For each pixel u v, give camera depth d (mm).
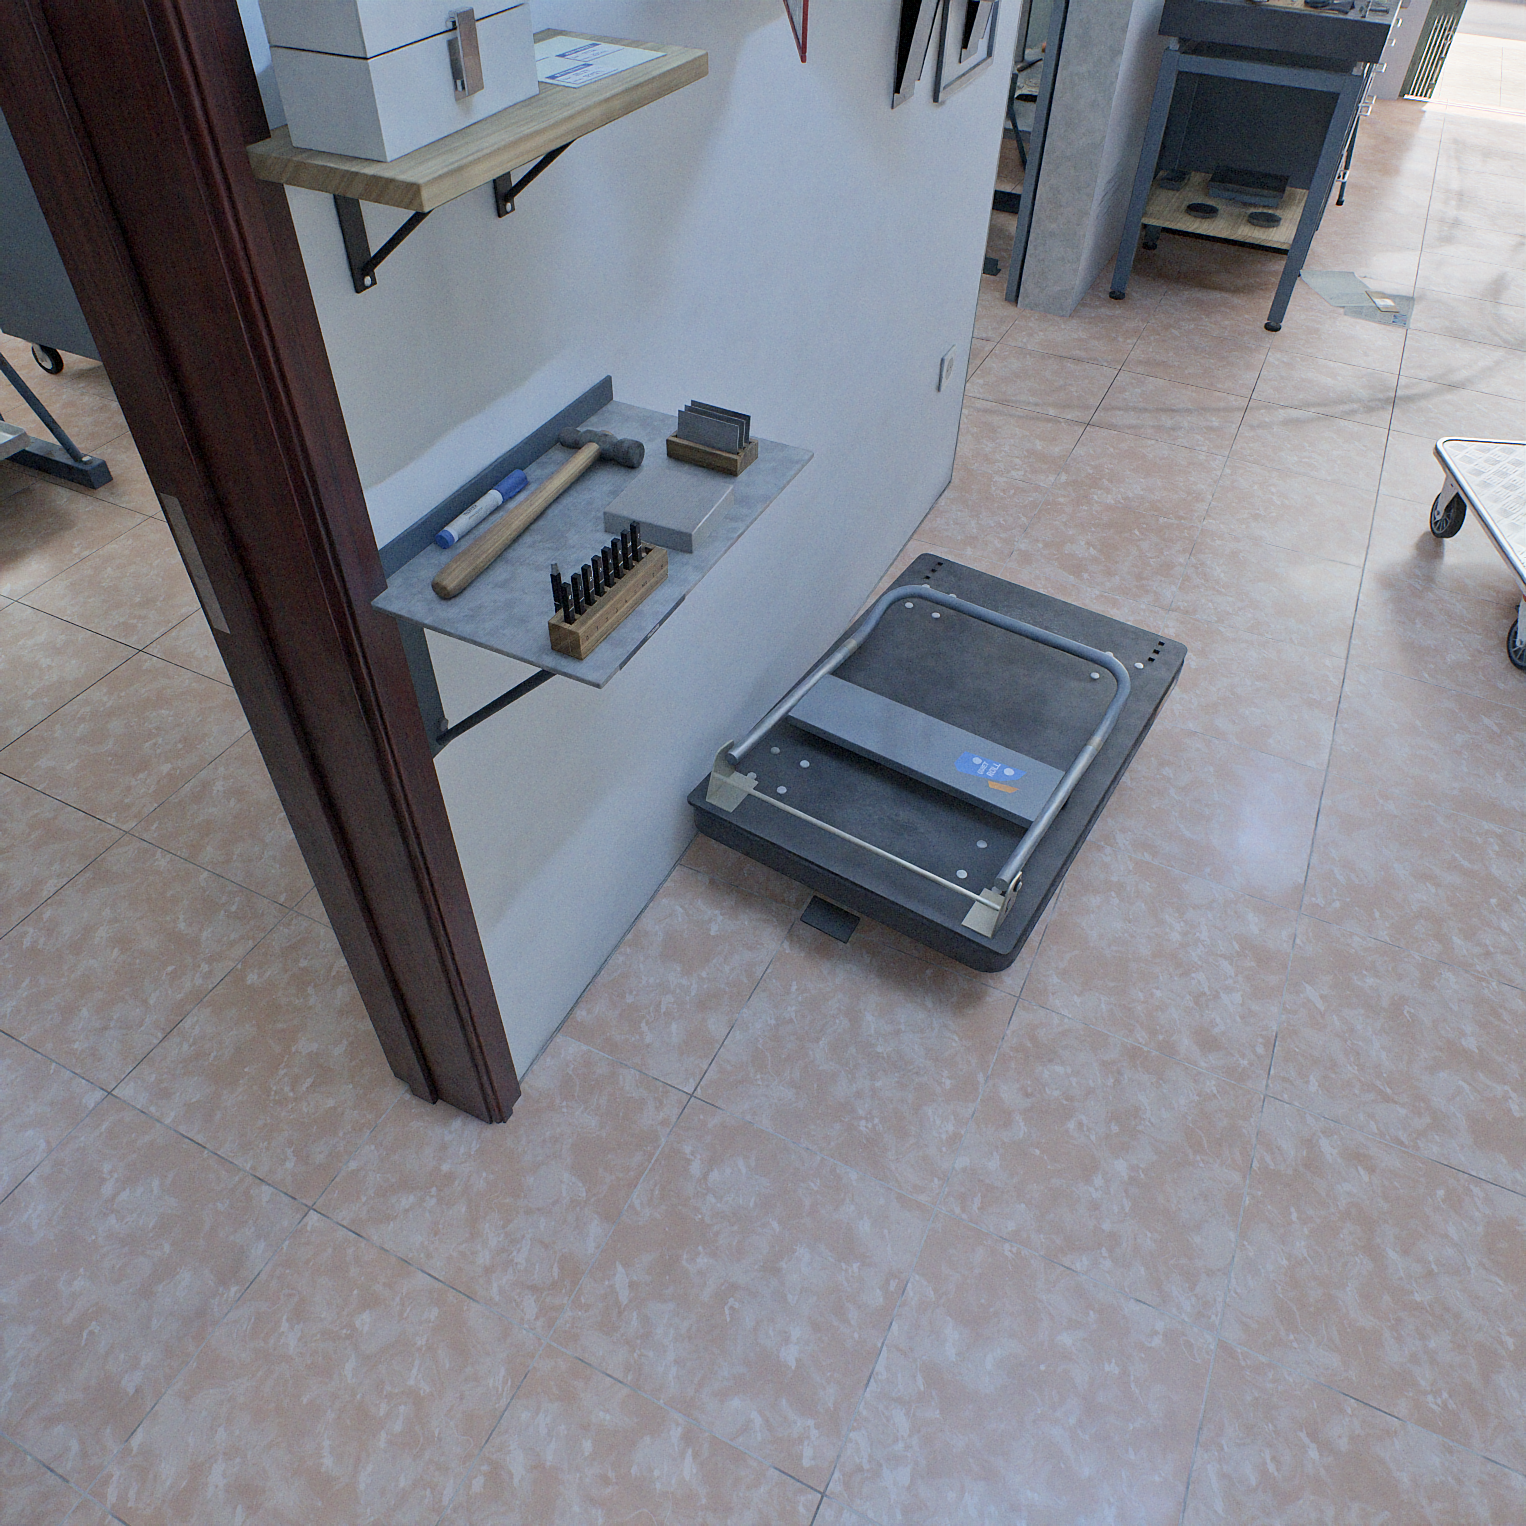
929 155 2080
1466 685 2481
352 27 707
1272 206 3835
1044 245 3701
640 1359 1475
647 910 2000
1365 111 5705
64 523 2833
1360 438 3265
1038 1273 1563
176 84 733
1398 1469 1396
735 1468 1387
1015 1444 1411
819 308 1844
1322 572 2779
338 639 1053
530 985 1681
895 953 1943
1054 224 3646
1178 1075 1785
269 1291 1526
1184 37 3345
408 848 1266
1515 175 5031
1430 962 1949
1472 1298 1546
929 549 2816
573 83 901
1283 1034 1842
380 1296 1524
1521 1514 1362
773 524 1970
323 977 1887
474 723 1183
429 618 1039
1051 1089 1764
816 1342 1494
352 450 994
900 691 2125
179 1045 1790
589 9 1087
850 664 2179
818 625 2395
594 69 931
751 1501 1363
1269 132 4033
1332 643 2578
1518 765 2303
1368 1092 1769
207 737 2291
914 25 1751
